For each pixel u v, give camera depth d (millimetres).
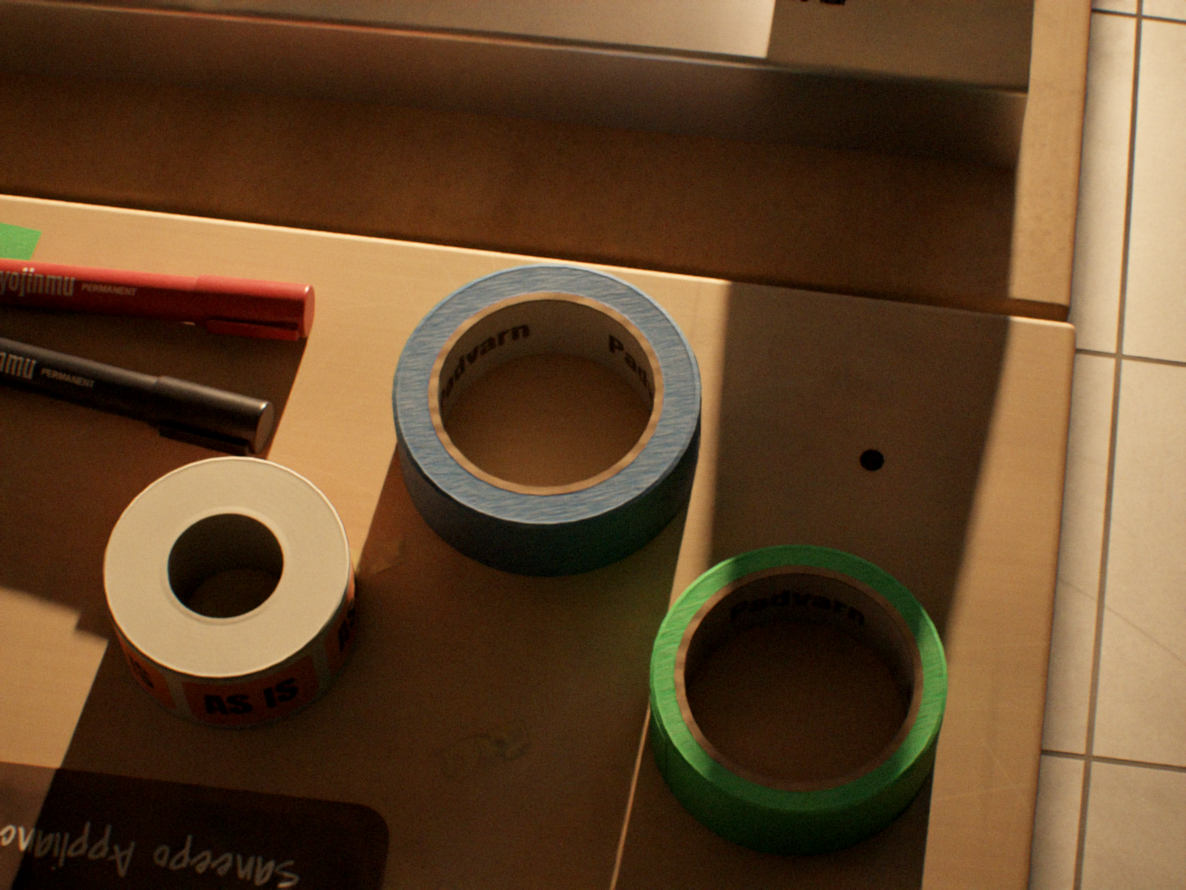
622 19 1081
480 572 970
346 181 1106
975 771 928
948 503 981
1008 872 909
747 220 1092
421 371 970
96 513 985
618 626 959
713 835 918
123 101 1129
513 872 913
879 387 1005
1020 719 937
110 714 945
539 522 939
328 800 924
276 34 1093
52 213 1052
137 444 999
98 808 924
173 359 1017
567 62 1084
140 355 1019
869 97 1077
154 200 1105
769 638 955
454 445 997
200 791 926
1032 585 963
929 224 1090
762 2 1084
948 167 1104
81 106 1128
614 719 941
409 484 976
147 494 943
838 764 931
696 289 1028
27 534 981
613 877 912
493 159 1110
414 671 951
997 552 970
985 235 1087
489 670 951
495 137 1115
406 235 1096
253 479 945
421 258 1038
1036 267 1079
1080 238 2122
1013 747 932
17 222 1051
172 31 1100
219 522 943
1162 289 2097
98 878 911
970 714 939
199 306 1009
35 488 991
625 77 1088
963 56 1069
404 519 982
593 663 952
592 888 910
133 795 926
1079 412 2044
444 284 1032
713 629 937
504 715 942
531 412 1003
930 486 984
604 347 1001
